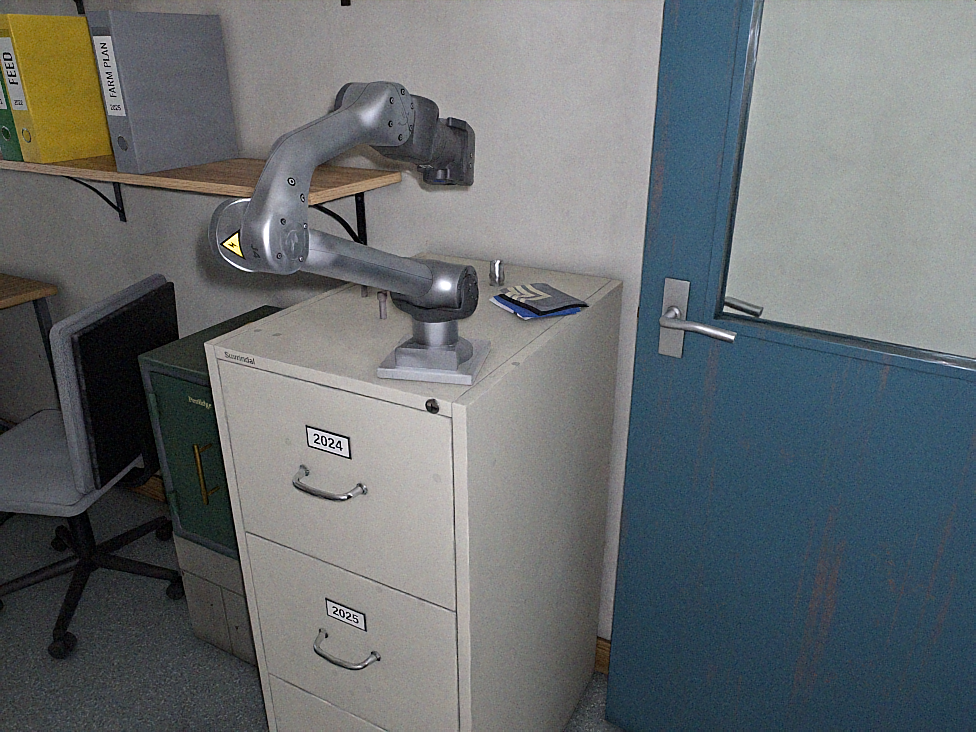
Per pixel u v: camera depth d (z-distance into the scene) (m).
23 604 2.063
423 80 1.505
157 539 2.335
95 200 2.143
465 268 0.977
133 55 1.510
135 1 1.798
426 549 1.061
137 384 1.820
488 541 1.078
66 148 1.763
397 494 1.049
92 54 1.779
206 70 1.675
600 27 1.304
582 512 1.482
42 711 1.730
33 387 2.693
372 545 1.115
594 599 1.703
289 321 1.222
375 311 1.268
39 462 1.866
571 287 1.393
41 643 1.928
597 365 1.388
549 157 1.435
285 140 0.693
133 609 2.044
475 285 0.993
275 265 0.667
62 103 1.735
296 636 1.301
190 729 1.684
